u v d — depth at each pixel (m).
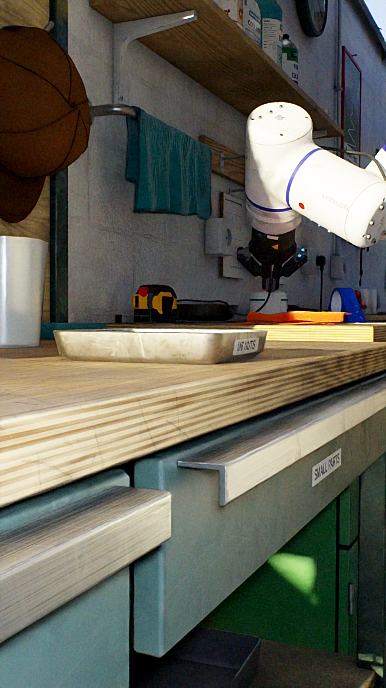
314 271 2.514
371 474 0.966
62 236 1.163
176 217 1.638
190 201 1.511
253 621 1.161
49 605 0.229
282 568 1.139
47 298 1.149
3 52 0.960
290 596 1.136
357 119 3.241
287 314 1.259
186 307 1.446
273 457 0.427
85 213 1.304
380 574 0.966
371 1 3.069
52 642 0.277
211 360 0.506
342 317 1.219
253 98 1.846
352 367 0.716
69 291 1.264
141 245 1.493
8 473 0.245
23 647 0.261
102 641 0.309
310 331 1.111
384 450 0.907
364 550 0.973
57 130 0.979
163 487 0.360
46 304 1.146
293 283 2.451
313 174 1.109
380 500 0.963
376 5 3.114
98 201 1.343
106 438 0.301
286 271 1.366
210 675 0.951
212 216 1.821
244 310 2.037
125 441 0.315
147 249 1.517
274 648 1.037
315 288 2.701
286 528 0.543
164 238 1.586
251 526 0.474
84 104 1.034
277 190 1.156
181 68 1.625
